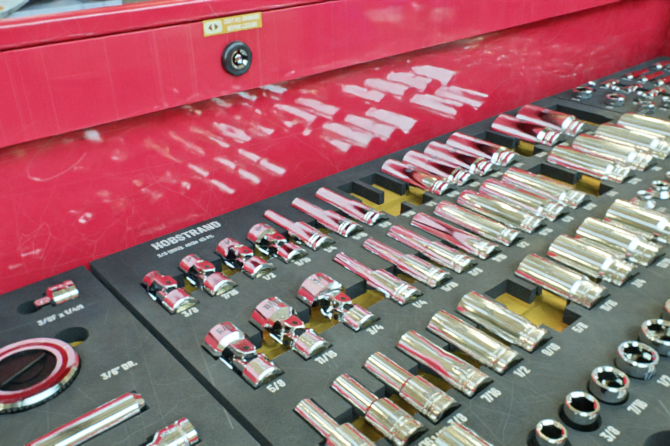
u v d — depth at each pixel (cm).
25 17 32.0
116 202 40.3
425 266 38.3
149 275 38.1
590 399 28.2
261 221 45.1
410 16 49.1
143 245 42.3
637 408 28.7
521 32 62.5
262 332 34.0
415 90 55.3
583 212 45.6
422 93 56.0
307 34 43.3
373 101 52.3
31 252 37.9
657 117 63.3
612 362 31.4
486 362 31.3
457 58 57.5
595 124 65.0
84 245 39.9
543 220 43.5
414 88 55.1
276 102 45.9
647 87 72.3
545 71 67.8
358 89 50.8
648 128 58.3
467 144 55.7
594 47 72.8
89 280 38.6
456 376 30.1
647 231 42.2
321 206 47.0
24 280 38.2
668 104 65.6
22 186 36.2
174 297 35.8
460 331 32.7
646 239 42.3
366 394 29.1
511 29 61.3
